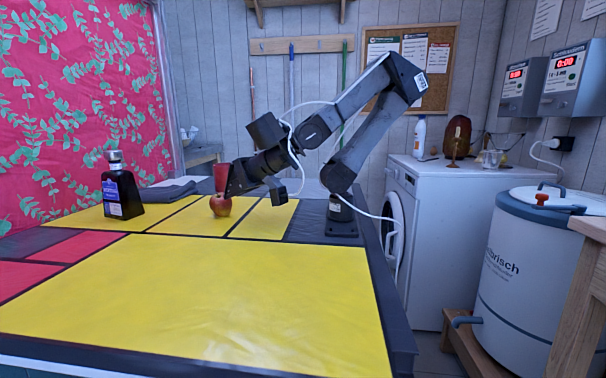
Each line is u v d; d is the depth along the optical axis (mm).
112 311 343
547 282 729
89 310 345
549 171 1152
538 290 747
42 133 638
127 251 501
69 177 706
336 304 352
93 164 775
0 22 553
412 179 1173
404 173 1301
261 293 376
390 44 1575
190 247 514
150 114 1006
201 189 947
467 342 995
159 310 344
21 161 597
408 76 536
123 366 285
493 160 1083
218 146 1822
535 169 1141
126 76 887
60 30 672
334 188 584
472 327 1000
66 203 700
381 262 459
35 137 623
